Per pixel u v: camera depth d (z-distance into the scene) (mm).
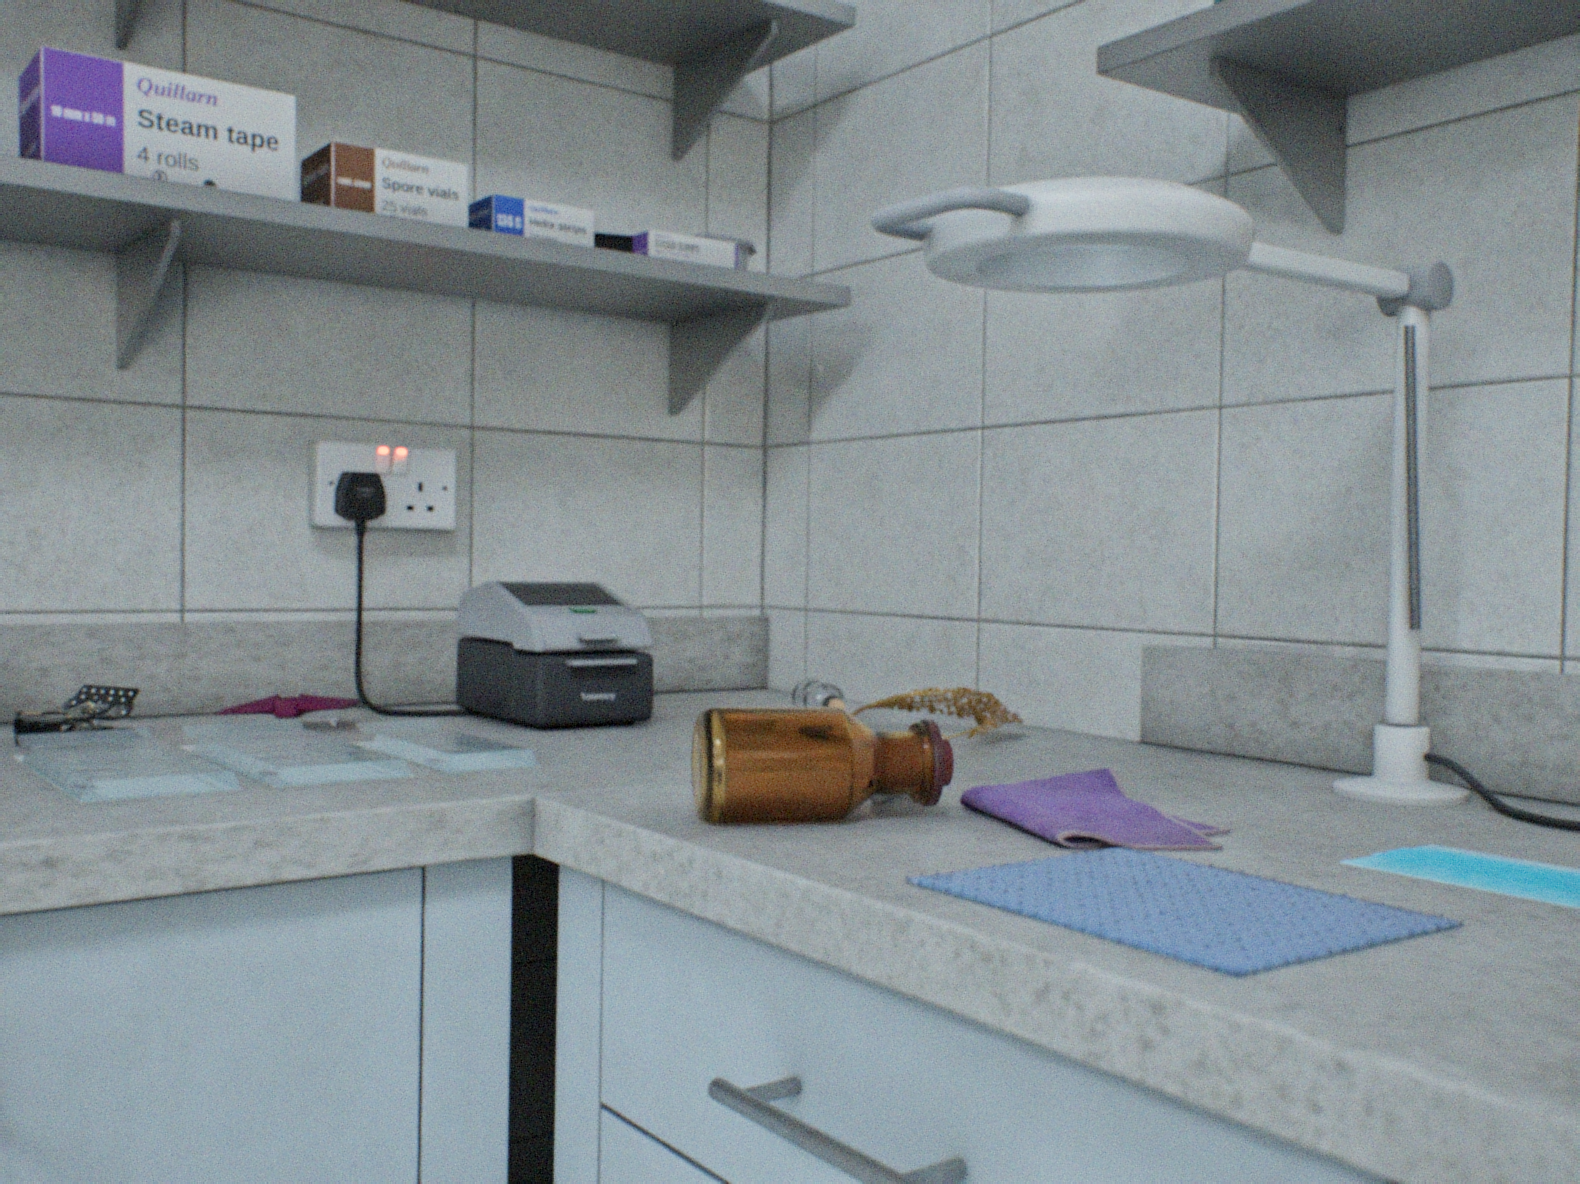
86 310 1419
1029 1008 635
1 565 1384
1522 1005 569
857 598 1726
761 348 1867
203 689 1472
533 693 1372
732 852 829
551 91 1691
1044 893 731
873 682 1702
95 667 1415
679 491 1804
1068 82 1461
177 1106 906
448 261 1429
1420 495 1067
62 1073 869
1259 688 1260
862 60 1718
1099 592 1427
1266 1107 540
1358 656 1206
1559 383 1078
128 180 1211
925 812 971
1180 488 1349
